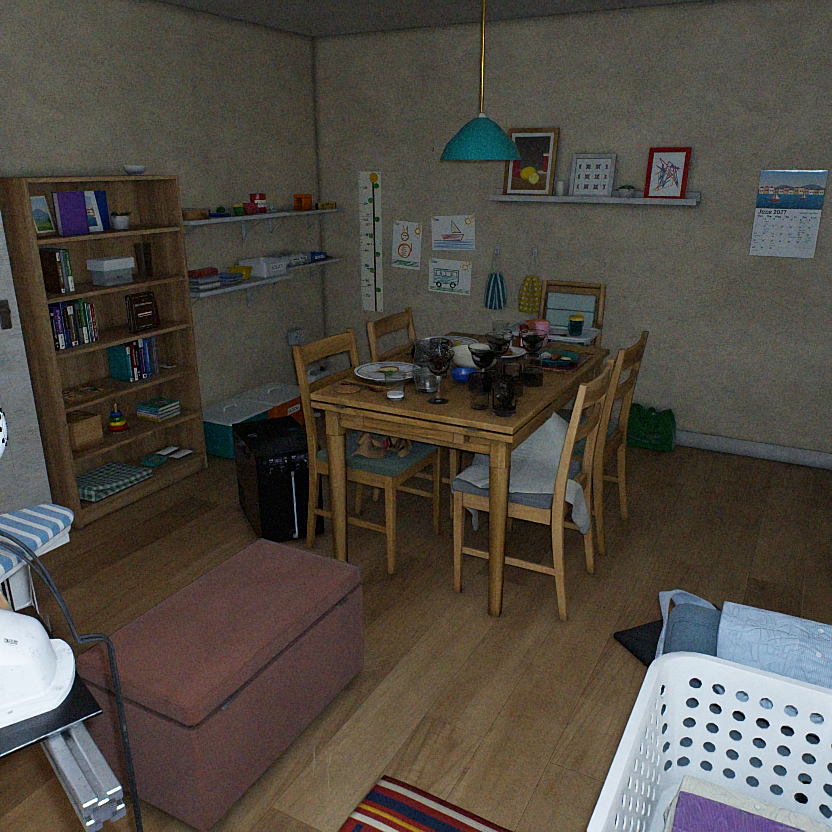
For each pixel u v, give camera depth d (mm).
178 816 1821
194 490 3732
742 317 3973
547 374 2988
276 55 4428
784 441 4052
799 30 3499
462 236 4596
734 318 3993
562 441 2863
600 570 2998
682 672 1372
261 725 1923
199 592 2121
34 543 1371
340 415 2776
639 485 3785
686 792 1266
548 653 2493
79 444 3334
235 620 1990
